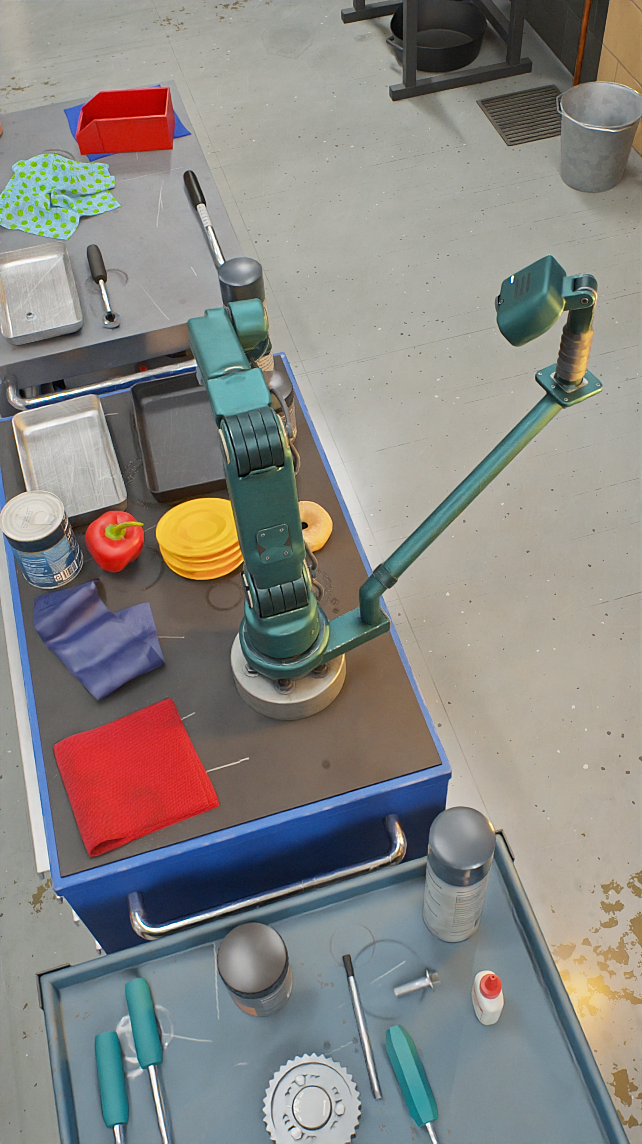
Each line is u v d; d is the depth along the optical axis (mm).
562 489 2698
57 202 2057
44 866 1290
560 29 3853
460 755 2272
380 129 3707
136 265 1952
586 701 2335
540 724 2307
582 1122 1085
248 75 3962
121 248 1984
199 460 1625
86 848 1256
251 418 1031
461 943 1198
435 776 1305
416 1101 1081
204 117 3806
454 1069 1121
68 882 1245
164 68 4021
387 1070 1123
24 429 1676
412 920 1216
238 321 1160
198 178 2106
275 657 1286
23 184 2087
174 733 1342
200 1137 1094
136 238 2000
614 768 2238
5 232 2031
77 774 1304
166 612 1463
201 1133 1096
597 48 3630
